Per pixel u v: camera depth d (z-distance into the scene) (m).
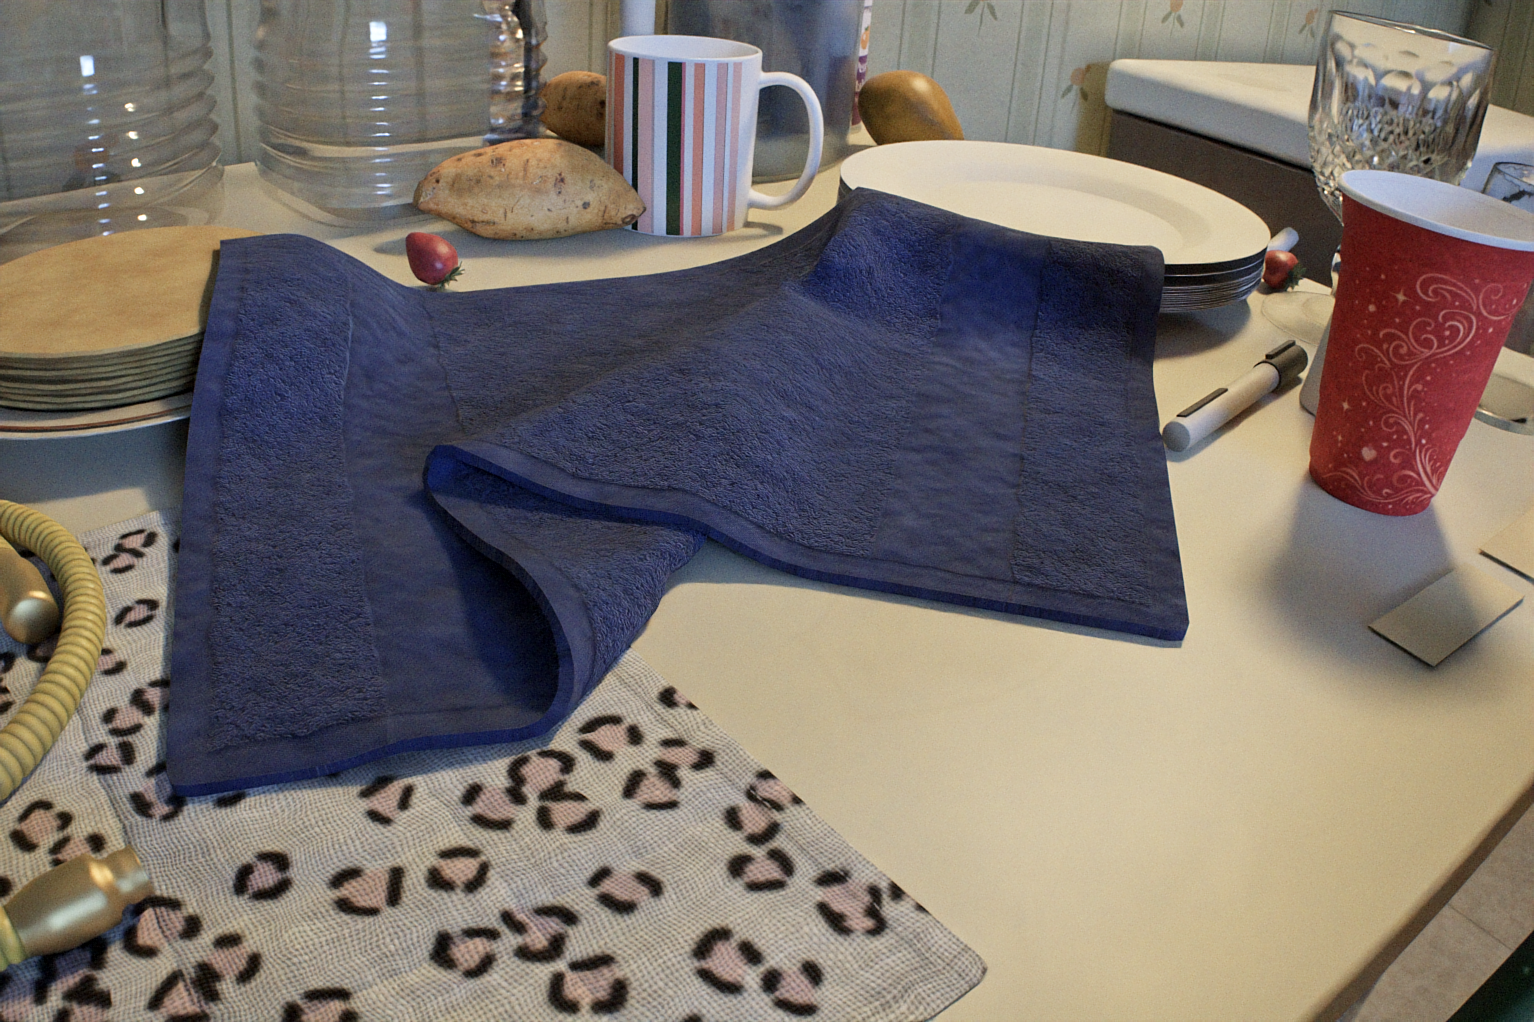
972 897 0.225
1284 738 0.273
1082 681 0.291
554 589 0.275
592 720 0.265
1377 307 0.352
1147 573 0.331
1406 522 0.378
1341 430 0.380
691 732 0.263
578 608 0.274
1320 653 0.306
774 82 0.589
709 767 0.253
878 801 0.249
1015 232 0.498
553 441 0.351
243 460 0.342
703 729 0.265
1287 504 0.384
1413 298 0.340
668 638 0.297
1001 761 0.262
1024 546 0.340
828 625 0.306
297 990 0.189
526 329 0.465
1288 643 0.310
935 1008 0.199
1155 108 1.079
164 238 0.452
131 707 0.250
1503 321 0.339
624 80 0.568
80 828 0.214
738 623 0.305
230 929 0.199
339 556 0.308
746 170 0.606
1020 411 0.426
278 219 0.597
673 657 0.290
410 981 0.195
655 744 0.259
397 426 0.379
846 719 0.273
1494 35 1.618
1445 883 0.230
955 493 0.367
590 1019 0.192
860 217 0.502
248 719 0.246
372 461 0.357
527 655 0.277
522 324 0.469
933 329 0.483
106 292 0.393
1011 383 0.449
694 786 0.248
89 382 0.352
